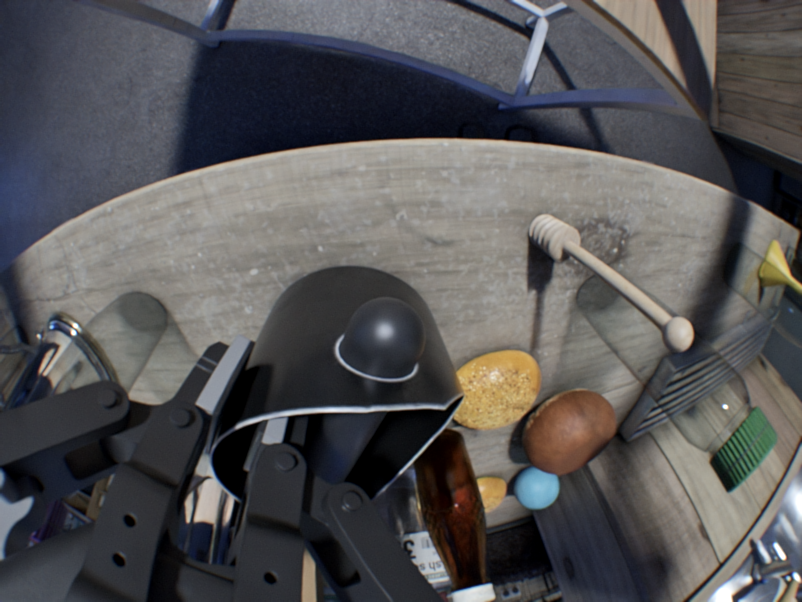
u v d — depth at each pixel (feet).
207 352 0.264
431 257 0.542
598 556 0.810
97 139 2.101
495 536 1.531
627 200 0.523
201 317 0.540
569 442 0.649
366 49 2.098
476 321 0.634
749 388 1.055
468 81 2.351
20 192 1.696
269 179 0.430
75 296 0.448
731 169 3.372
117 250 0.429
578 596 0.829
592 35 2.327
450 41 2.433
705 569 0.353
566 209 0.522
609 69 2.586
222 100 2.420
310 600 0.995
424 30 2.345
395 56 2.165
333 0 2.026
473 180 0.476
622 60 2.487
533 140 1.508
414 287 0.571
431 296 0.586
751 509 0.418
